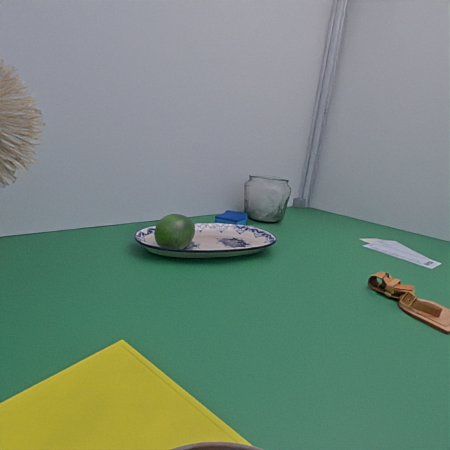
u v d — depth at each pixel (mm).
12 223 537
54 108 534
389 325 373
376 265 589
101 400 223
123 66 596
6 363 250
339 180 1089
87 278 411
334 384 265
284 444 206
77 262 458
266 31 834
